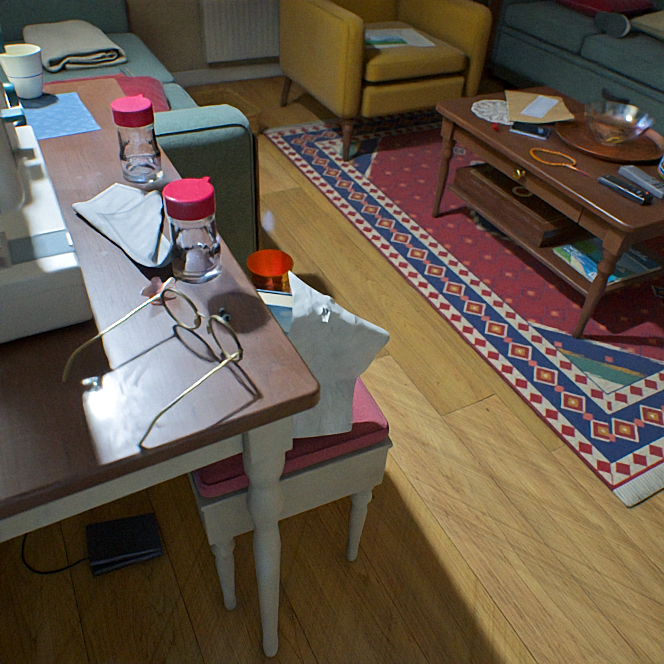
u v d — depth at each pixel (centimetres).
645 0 321.0
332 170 262.4
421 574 127.3
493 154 197.1
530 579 127.9
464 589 125.4
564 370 176.0
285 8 266.6
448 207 244.2
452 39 269.1
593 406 165.9
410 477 145.5
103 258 78.3
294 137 285.6
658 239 235.8
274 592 94.8
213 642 114.5
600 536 136.7
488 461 150.6
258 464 70.1
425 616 120.6
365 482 105.7
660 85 266.9
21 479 52.9
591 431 159.0
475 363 177.1
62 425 57.6
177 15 305.5
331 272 206.8
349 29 228.9
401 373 172.0
